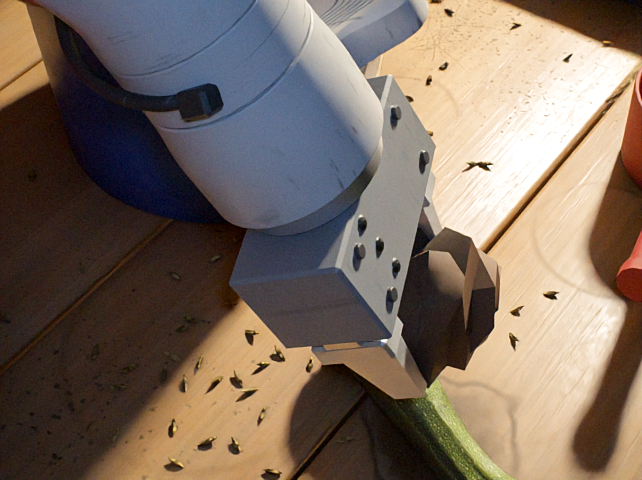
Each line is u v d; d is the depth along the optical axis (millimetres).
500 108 754
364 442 589
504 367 621
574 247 678
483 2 826
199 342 628
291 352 625
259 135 396
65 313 642
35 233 675
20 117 737
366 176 433
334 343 456
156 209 678
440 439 561
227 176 409
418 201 480
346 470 579
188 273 659
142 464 578
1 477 572
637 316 646
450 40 798
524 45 796
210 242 674
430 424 564
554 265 668
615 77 777
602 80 775
